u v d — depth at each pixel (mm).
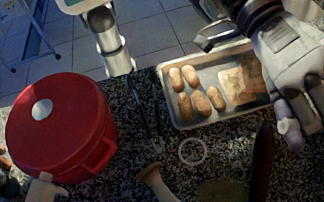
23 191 518
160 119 537
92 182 498
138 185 470
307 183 367
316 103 174
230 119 510
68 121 446
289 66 191
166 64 633
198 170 458
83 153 406
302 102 181
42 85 529
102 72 2019
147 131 523
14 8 1830
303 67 180
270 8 228
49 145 420
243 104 522
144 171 434
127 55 970
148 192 455
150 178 433
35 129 453
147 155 510
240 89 519
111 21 822
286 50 201
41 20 2639
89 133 417
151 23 2275
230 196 404
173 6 2367
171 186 451
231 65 602
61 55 2317
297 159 405
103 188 483
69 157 395
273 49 213
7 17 1881
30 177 539
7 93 2172
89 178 489
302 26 206
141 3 2543
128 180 483
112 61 938
